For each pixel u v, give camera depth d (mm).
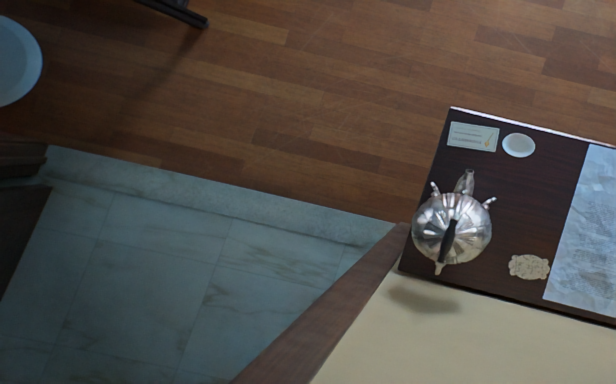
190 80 2247
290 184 2233
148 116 2242
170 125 2241
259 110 2243
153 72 2248
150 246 2225
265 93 2245
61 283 2221
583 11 2256
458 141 1457
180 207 2230
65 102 2244
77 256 2224
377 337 1018
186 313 2216
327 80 2247
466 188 1288
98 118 2242
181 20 2126
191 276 2221
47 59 2250
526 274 1462
